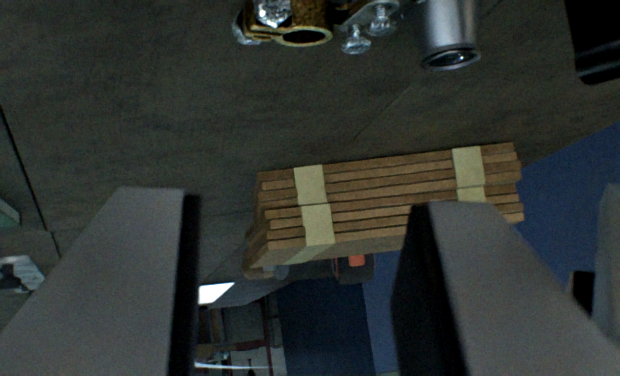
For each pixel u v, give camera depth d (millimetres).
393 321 108
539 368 83
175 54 398
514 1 393
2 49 364
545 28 436
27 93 423
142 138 535
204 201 775
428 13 369
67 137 510
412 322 98
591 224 1590
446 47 368
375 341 1474
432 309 89
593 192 1602
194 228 95
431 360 89
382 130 604
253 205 790
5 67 385
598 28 323
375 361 1468
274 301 14641
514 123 640
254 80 452
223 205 809
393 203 686
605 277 144
